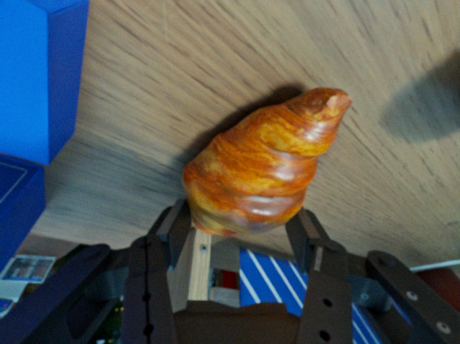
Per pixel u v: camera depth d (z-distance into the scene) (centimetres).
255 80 8.2
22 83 5.8
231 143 8.5
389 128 10.3
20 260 87.7
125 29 6.7
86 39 6.9
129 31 6.8
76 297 6.4
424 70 8.0
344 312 5.2
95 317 7.3
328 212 17.4
